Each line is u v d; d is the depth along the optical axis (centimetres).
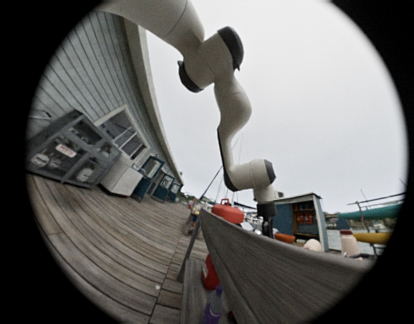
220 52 12.8
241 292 5.4
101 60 59.0
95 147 93.5
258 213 25.0
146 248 68.3
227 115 22.1
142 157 303.1
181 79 18.8
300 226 253.0
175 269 56.3
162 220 197.7
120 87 121.5
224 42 11.1
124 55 87.5
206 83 20.4
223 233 19.6
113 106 127.6
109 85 96.9
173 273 49.8
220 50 12.4
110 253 33.7
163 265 55.2
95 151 94.9
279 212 348.3
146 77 137.9
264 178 20.4
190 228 183.1
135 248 58.2
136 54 98.2
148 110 234.9
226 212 55.7
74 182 62.2
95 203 77.2
